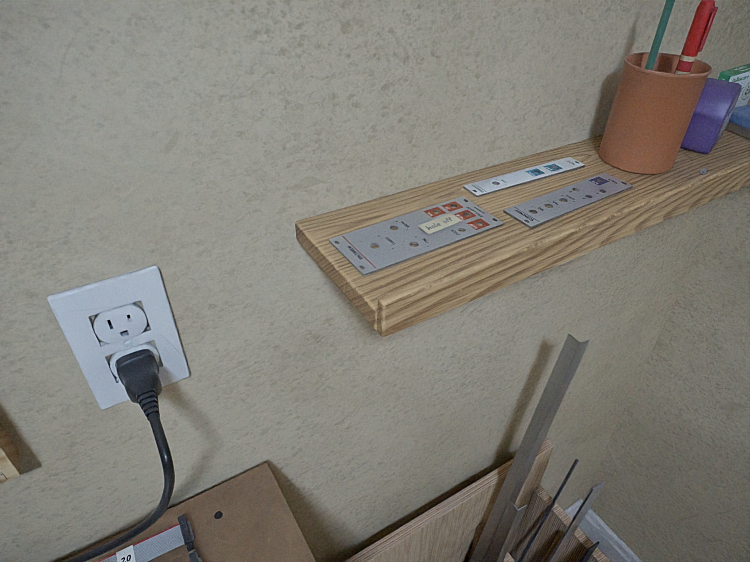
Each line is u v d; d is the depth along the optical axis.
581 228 0.386
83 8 0.269
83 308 0.351
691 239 0.837
